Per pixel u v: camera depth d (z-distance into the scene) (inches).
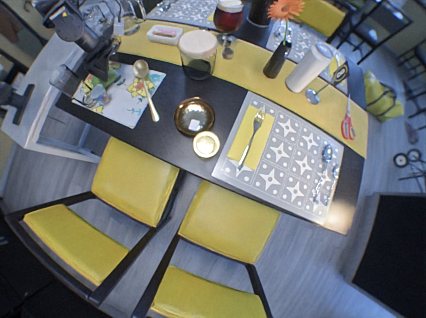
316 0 17.94
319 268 38.11
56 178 43.29
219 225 24.28
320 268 38.09
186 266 39.38
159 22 17.73
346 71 9.47
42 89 14.99
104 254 13.88
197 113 15.18
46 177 43.30
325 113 15.33
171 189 26.01
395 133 46.28
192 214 24.69
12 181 42.76
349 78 16.51
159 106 15.40
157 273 14.44
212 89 15.69
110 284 10.75
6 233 30.26
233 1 11.35
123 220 41.47
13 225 9.04
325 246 39.43
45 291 24.96
